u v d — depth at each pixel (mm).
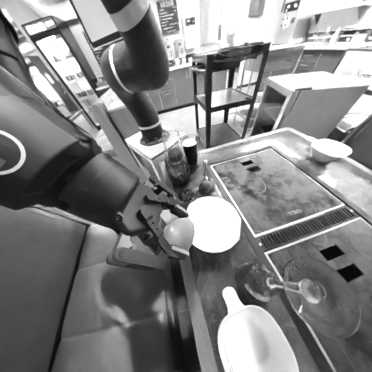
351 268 270
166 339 424
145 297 512
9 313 369
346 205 321
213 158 545
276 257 278
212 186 444
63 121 91
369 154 705
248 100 1150
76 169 100
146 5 237
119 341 431
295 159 461
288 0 1913
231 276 269
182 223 192
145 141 666
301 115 751
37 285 463
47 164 60
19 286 416
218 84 3127
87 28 379
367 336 178
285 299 228
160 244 133
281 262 270
